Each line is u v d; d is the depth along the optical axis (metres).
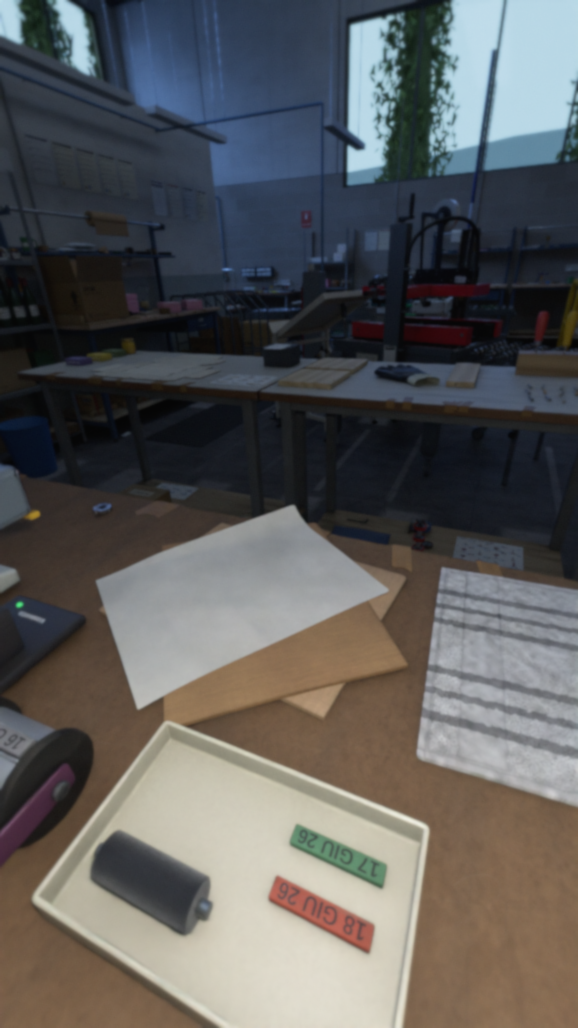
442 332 2.750
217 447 3.560
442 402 1.275
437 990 0.231
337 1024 0.220
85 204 3.914
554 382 1.441
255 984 0.232
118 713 0.378
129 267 4.464
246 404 1.559
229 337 5.410
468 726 0.354
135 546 0.609
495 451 3.309
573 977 0.234
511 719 0.358
